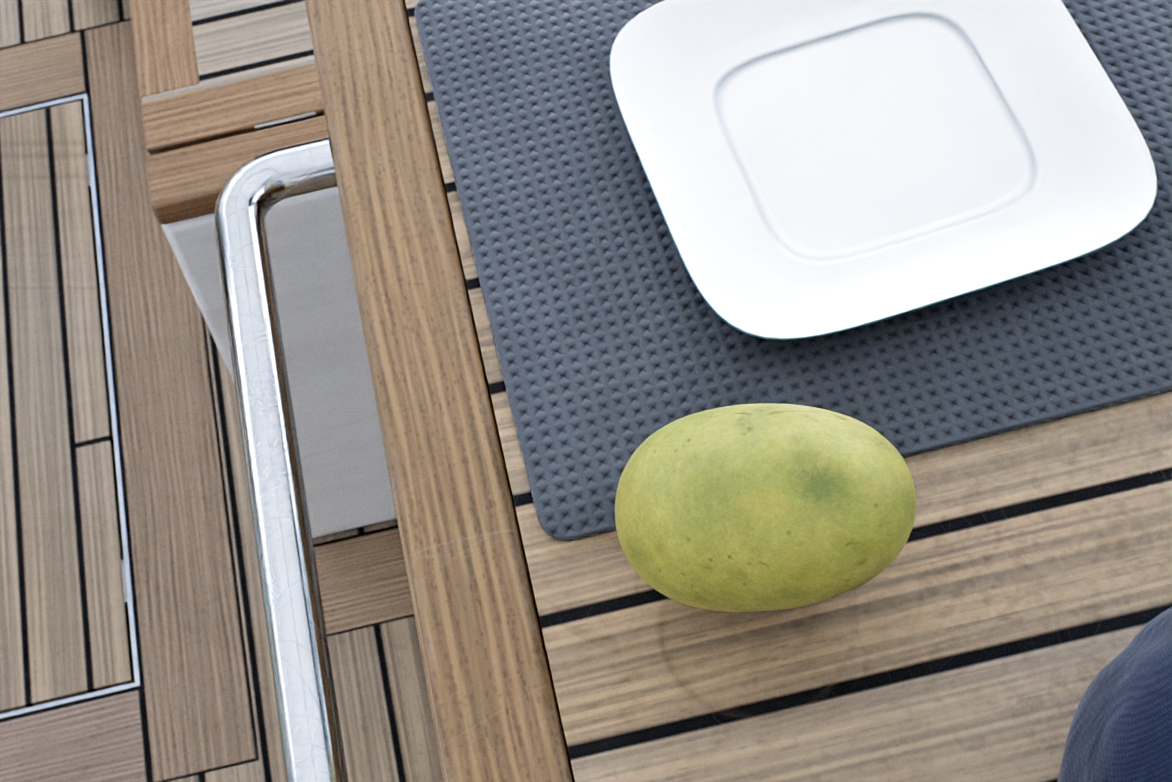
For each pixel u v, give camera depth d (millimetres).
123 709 1543
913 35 833
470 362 780
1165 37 827
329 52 878
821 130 811
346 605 1570
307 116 1264
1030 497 721
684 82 831
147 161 1258
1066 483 723
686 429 662
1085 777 608
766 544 633
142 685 1553
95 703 1548
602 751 686
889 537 631
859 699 686
